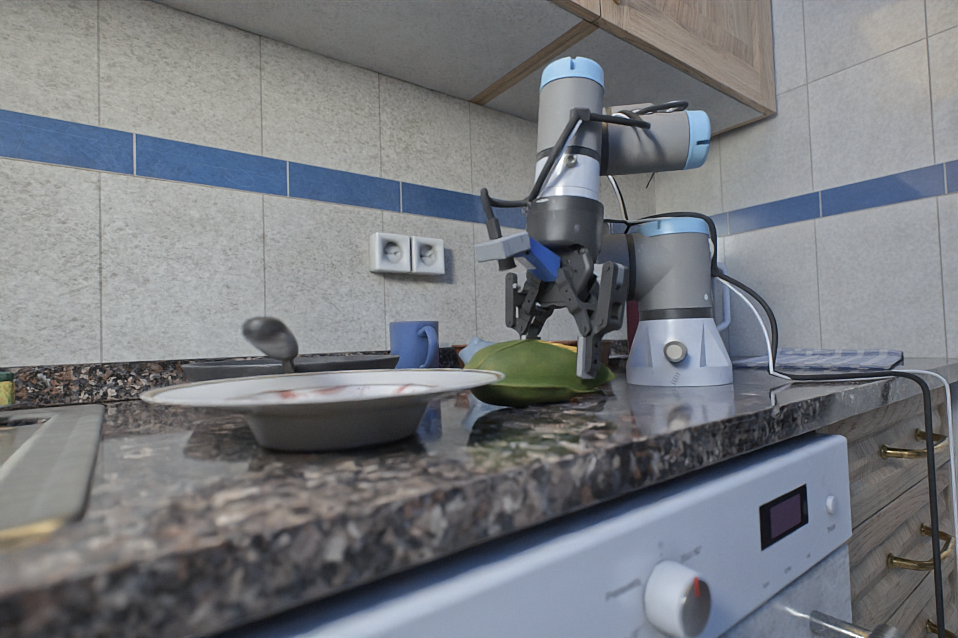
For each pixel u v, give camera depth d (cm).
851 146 102.1
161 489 22.7
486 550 25.8
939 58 91.1
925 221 92.9
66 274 62.3
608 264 43.2
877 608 62.0
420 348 77.8
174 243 69.4
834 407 48.7
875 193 98.8
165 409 52.8
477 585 22.6
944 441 68.6
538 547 25.9
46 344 60.9
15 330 59.3
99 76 65.2
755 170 117.4
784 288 112.5
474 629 22.3
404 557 20.5
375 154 88.4
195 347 70.4
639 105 73.1
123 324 65.5
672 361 56.8
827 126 105.5
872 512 62.4
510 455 27.0
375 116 88.7
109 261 65.0
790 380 61.2
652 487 35.4
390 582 22.7
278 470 25.5
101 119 65.1
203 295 71.3
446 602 21.5
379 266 84.3
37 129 61.2
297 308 79.1
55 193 62.0
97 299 64.0
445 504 21.8
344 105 85.3
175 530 17.5
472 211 100.5
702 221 61.4
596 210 46.3
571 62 47.7
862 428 61.7
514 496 24.1
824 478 46.3
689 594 28.4
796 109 110.2
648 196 137.0
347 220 84.7
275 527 17.6
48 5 62.4
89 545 16.4
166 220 69.0
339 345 82.9
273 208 77.6
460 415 41.9
